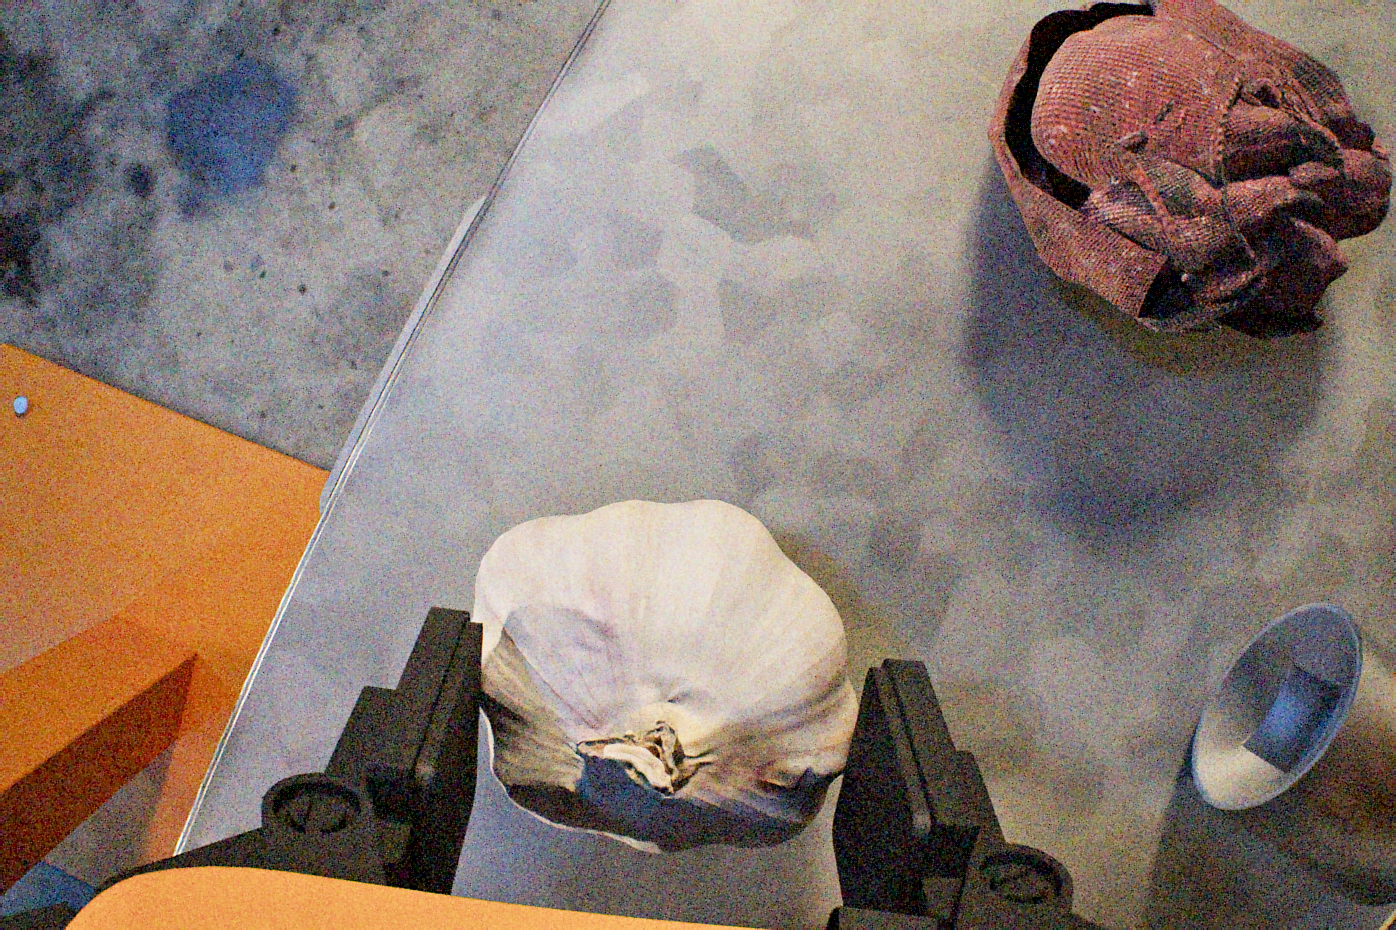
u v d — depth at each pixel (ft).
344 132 3.435
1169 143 0.516
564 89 0.613
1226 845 0.682
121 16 3.334
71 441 3.408
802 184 0.626
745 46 0.618
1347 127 0.527
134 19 3.339
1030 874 0.394
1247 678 0.654
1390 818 0.545
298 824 0.361
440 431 0.624
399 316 3.499
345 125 3.433
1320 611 0.611
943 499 0.647
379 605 0.629
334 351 3.493
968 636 0.655
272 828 0.352
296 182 3.437
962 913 0.360
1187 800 0.676
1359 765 0.537
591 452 0.631
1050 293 0.641
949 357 0.640
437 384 0.621
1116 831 0.674
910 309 0.636
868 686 0.512
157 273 3.425
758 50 0.618
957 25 0.625
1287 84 0.517
